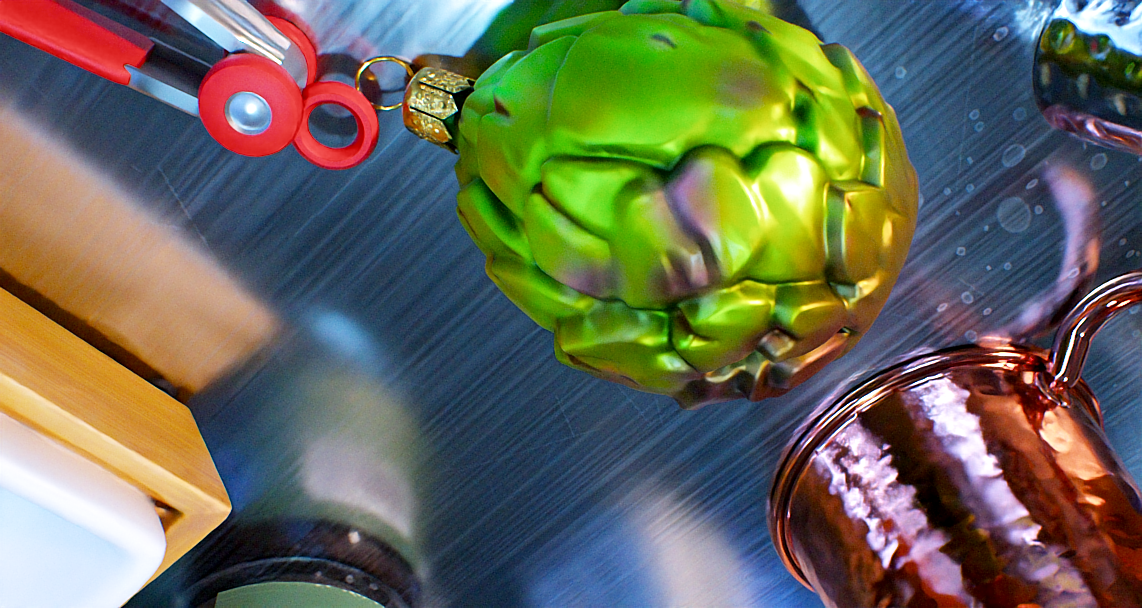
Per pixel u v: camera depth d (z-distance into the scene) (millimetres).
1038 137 206
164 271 194
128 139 177
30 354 174
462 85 167
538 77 144
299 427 222
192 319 201
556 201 137
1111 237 224
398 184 190
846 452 236
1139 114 174
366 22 171
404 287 204
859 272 139
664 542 264
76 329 199
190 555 240
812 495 244
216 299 199
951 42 190
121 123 175
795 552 259
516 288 153
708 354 141
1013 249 222
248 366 210
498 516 248
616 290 141
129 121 175
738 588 280
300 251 196
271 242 194
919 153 204
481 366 219
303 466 229
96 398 180
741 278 135
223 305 200
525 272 150
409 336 212
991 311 232
